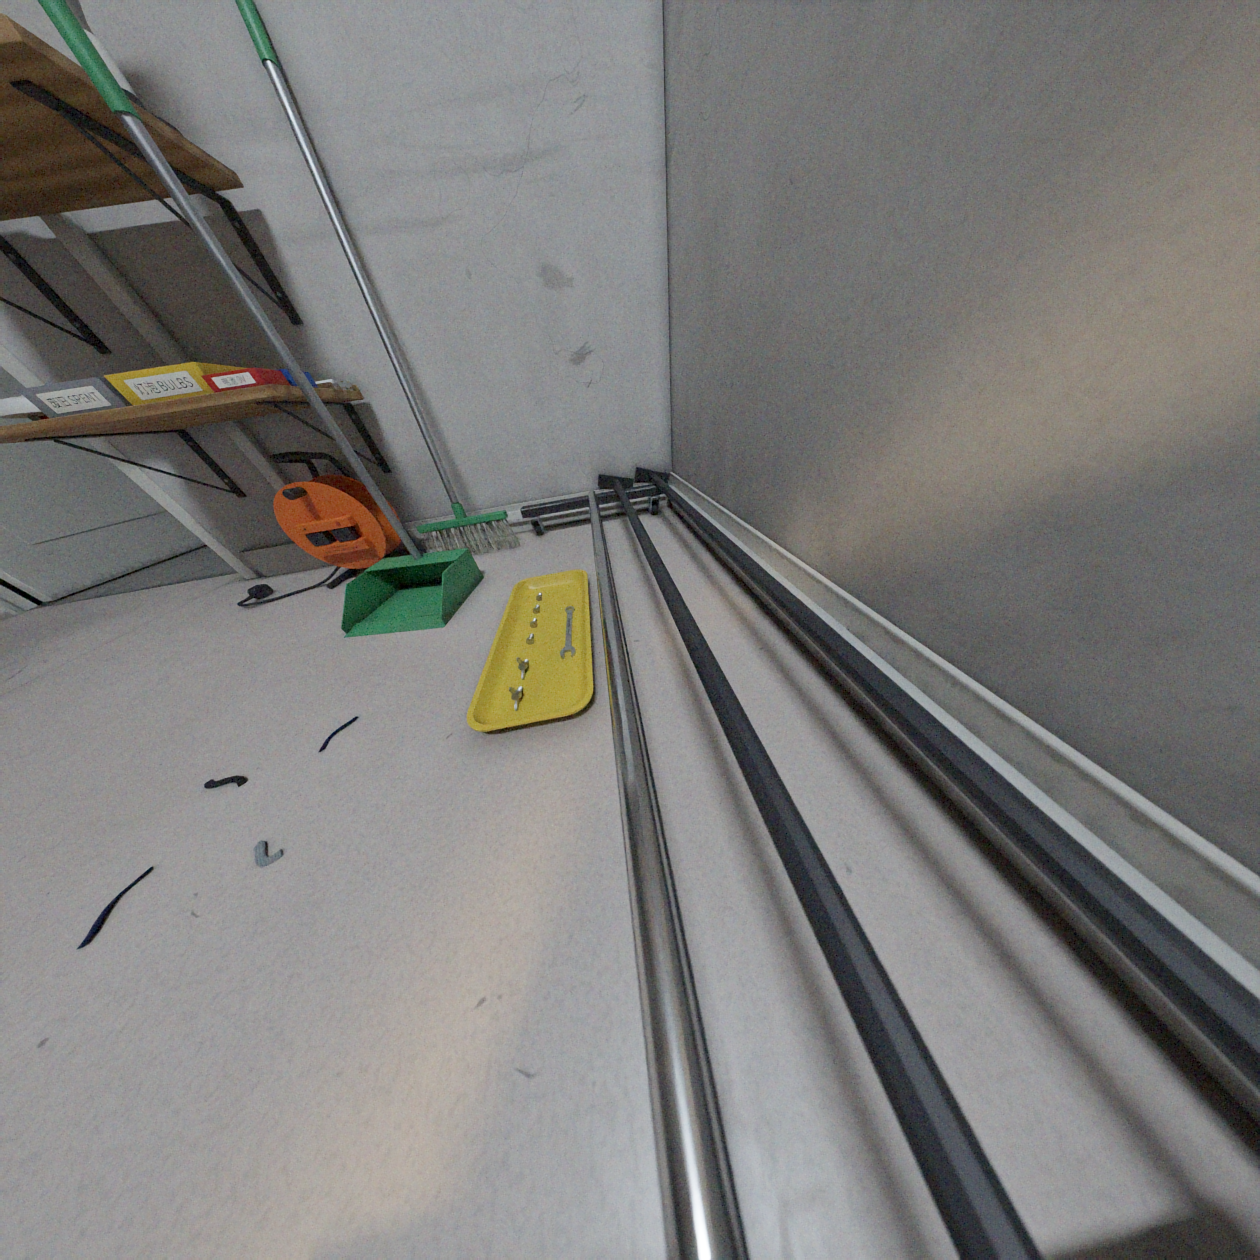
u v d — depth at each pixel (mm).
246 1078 197
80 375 690
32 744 492
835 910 140
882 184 240
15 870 328
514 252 667
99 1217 166
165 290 632
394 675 511
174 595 1003
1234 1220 132
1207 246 126
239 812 348
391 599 746
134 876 307
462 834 297
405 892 266
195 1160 176
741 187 406
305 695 500
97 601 1061
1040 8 154
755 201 385
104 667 668
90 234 579
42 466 1144
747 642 462
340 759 388
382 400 793
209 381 524
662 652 469
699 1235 89
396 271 660
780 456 430
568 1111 173
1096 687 178
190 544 1515
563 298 722
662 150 610
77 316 637
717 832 271
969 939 203
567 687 431
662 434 938
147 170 495
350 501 745
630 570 708
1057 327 168
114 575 1265
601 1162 160
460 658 525
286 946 247
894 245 239
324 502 739
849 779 291
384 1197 160
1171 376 138
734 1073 175
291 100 509
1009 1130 153
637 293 734
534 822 298
